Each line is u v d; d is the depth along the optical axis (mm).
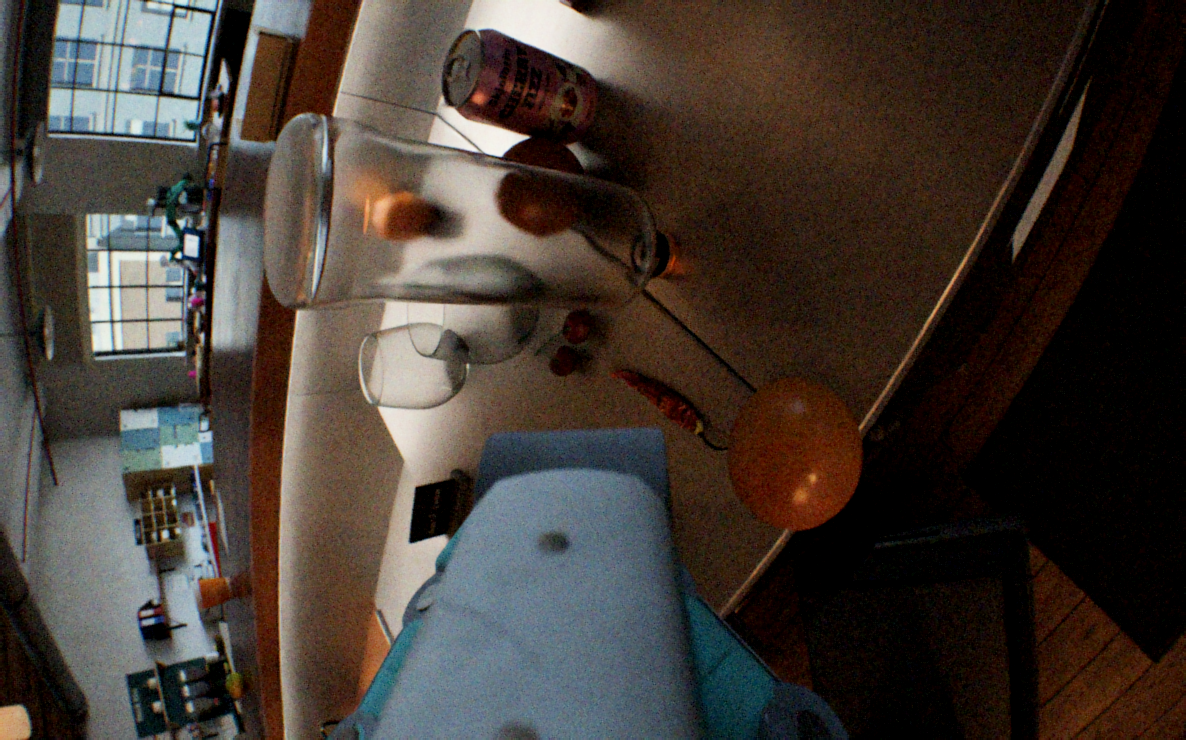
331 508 863
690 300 370
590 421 444
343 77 509
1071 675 778
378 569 1052
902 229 268
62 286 4621
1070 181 787
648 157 389
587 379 444
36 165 2826
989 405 929
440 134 602
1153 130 654
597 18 418
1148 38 626
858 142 281
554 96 378
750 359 340
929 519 1018
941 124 247
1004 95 221
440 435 623
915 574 831
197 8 4356
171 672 4320
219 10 4350
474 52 341
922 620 804
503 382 527
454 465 603
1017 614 712
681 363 378
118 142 4430
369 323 718
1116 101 699
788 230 317
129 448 5564
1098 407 770
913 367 347
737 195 340
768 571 736
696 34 352
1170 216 649
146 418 6058
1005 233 356
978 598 737
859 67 276
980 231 239
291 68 477
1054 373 833
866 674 873
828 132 294
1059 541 819
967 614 749
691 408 368
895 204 270
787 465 251
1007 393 903
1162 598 655
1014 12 210
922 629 803
